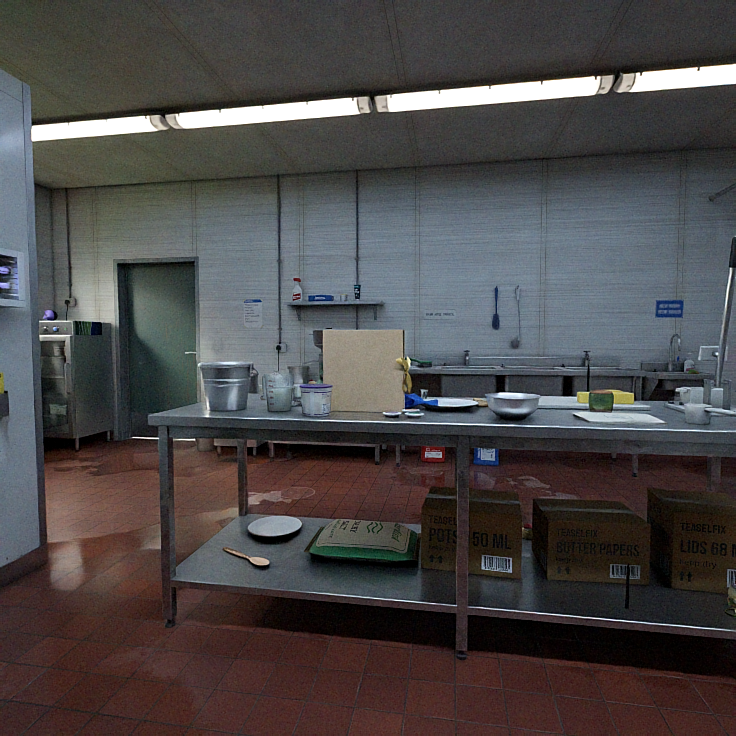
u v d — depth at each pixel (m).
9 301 2.097
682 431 1.525
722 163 4.329
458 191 4.729
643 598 1.750
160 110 3.621
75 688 1.572
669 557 1.840
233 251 5.156
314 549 2.050
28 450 2.354
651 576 1.914
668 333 4.479
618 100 3.474
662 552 1.909
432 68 3.066
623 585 1.843
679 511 1.804
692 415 1.635
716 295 4.394
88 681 1.604
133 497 3.501
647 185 4.442
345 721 1.435
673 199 4.412
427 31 2.700
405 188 4.814
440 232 4.780
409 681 1.603
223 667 1.673
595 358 4.563
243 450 2.559
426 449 4.502
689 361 4.374
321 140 4.161
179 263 5.396
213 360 5.263
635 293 4.508
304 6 2.498
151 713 1.466
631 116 3.720
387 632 1.874
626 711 1.473
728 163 4.321
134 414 5.632
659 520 1.945
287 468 4.301
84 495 3.547
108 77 3.168
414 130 3.965
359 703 1.506
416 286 4.848
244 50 2.876
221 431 1.827
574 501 2.096
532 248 4.641
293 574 1.931
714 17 2.585
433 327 4.841
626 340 4.544
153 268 5.493
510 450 4.765
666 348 4.489
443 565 1.962
